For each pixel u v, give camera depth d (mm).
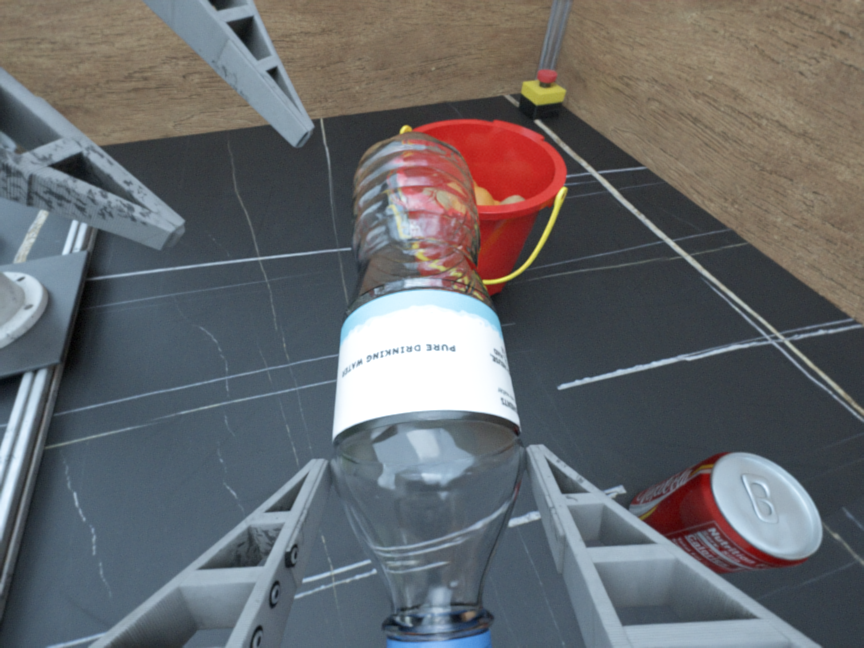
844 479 354
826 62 444
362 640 270
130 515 314
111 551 297
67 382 387
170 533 307
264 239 536
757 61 505
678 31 588
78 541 301
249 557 91
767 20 484
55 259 459
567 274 515
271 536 91
